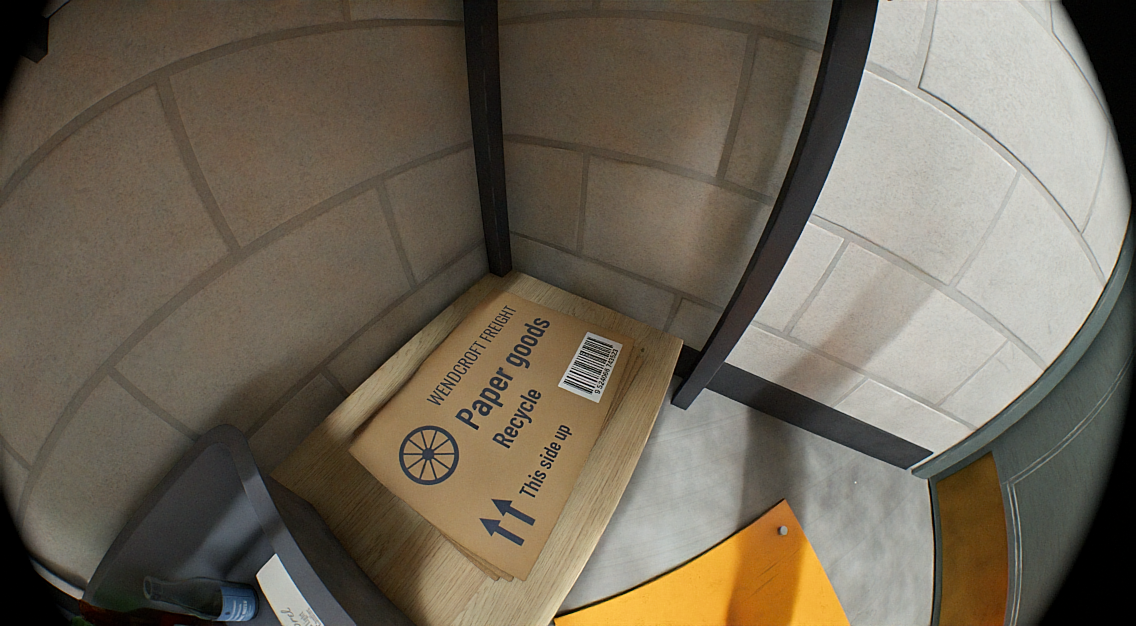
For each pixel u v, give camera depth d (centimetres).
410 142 38.9
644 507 43.1
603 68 35.7
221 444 17.1
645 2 26.6
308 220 29.7
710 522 39.6
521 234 66.6
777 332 44.7
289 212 26.9
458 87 41.3
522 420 38.0
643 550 37.3
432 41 32.7
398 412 37.4
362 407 39.6
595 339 49.0
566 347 47.7
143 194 10.5
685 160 38.3
